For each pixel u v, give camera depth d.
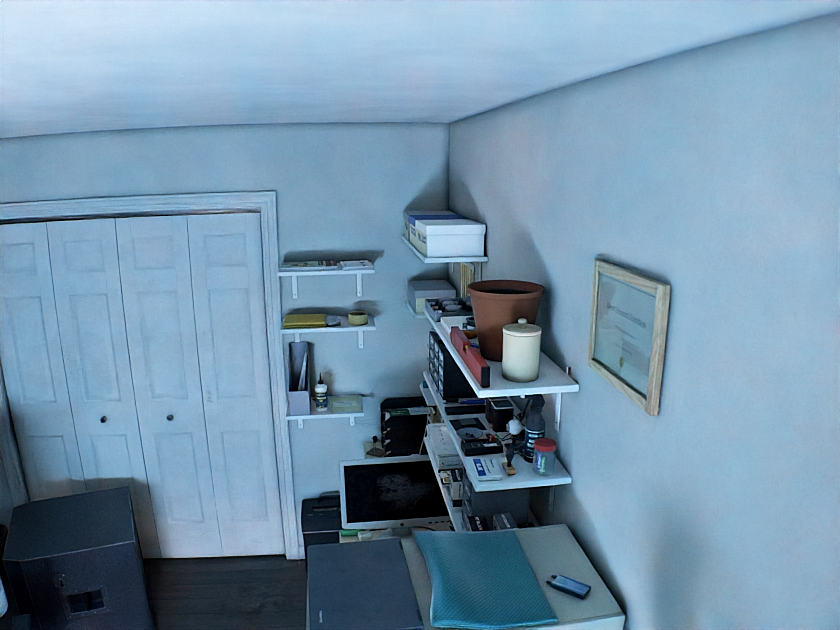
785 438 0.796
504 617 1.241
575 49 1.042
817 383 0.734
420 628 1.199
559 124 1.606
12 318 3.012
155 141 2.897
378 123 3.044
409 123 3.067
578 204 1.510
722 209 0.929
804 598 0.740
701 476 1.008
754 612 0.846
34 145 2.800
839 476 0.691
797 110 0.740
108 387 3.179
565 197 1.594
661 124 1.095
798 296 0.766
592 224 1.433
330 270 2.954
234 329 3.212
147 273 3.072
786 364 0.794
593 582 1.360
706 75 0.939
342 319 3.179
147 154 2.906
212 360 3.232
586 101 1.423
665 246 1.110
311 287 3.190
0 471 3.158
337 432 3.402
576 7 0.750
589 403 1.488
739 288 0.896
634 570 1.252
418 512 2.482
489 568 1.412
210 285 3.137
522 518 1.811
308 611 1.269
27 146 2.795
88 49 0.920
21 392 3.113
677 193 1.058
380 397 3.391
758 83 0.813
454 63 1.228
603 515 1.413
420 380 3.402
